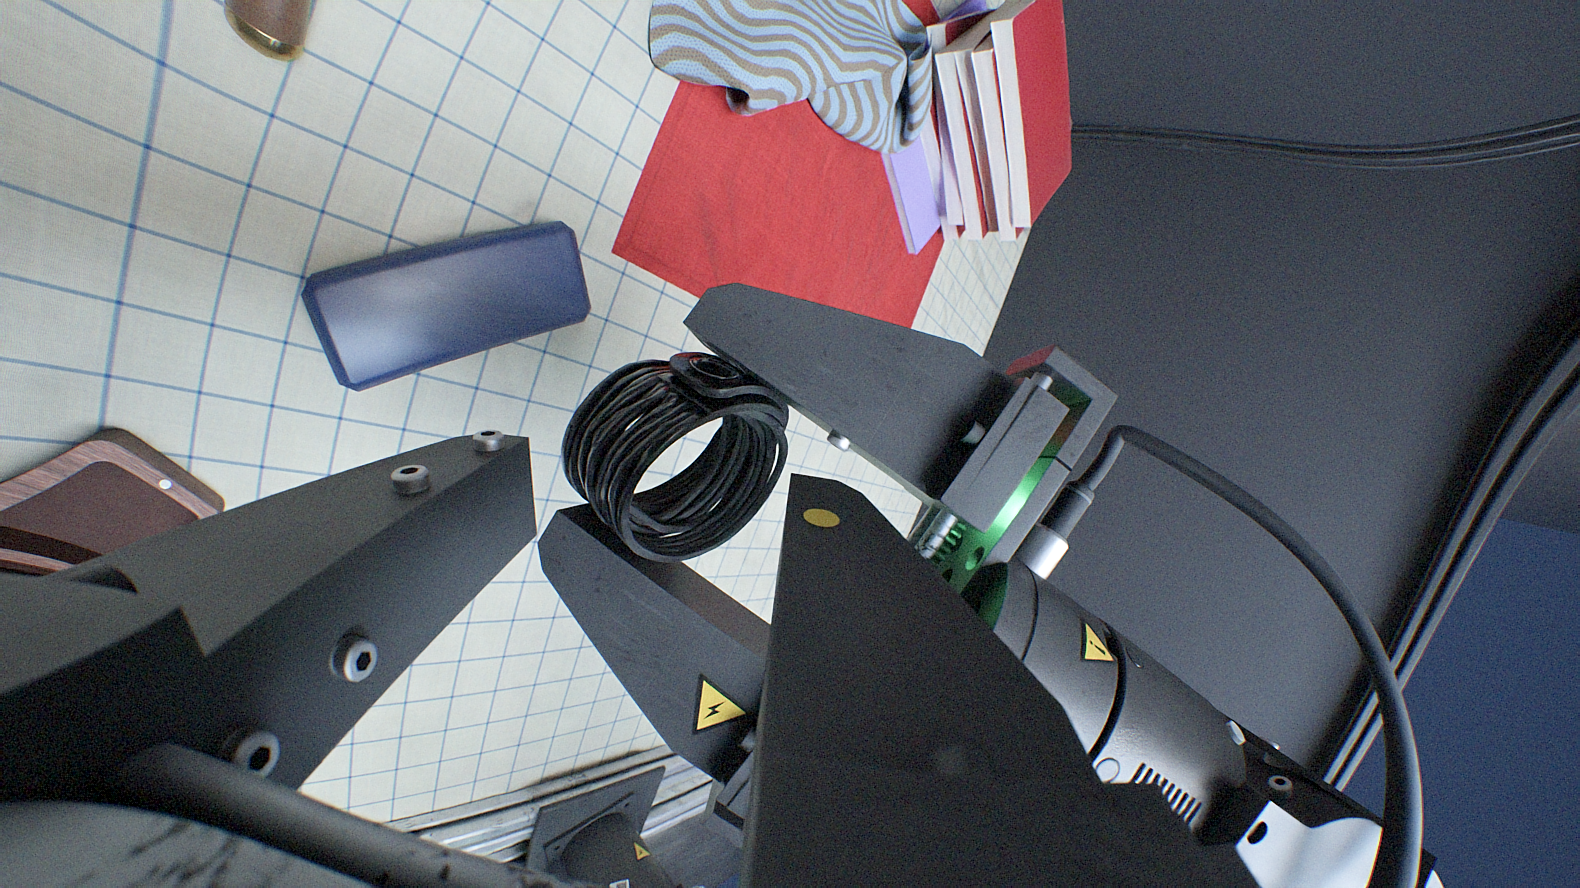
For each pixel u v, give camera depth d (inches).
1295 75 15.08
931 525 4.66
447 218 8.36
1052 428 4.08
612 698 16.20
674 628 4.50
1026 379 4.09
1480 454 13.60
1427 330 14.86
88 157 4.77
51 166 4.66
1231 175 20.33
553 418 11.41
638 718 17.56
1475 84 13.10
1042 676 3.82
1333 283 17.25
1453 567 13.36
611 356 11.92
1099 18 17.62
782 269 14.80
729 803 4.27
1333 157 16.80
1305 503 17.42
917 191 17.52
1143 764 3.73
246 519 2.37
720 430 6.60
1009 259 26.26
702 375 4.46
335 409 8.09
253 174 5.92
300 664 1.98
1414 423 14.92
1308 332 17.90
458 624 11.34
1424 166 15.12
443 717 11.77
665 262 11.98
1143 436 4.59
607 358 11.87
